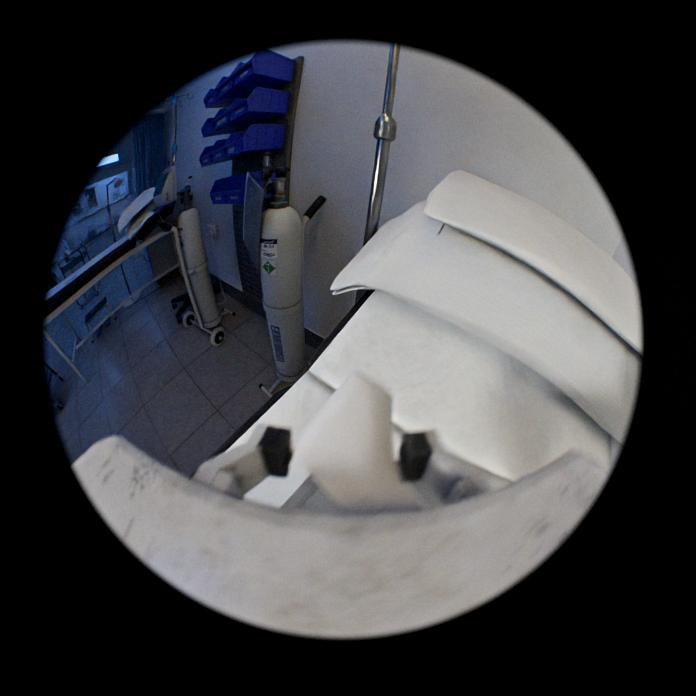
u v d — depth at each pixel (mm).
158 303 1481
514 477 144
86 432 492
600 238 190
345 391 87
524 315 161
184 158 954
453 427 191
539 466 140
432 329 257
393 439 189
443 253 195
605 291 89
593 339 110
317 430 78
